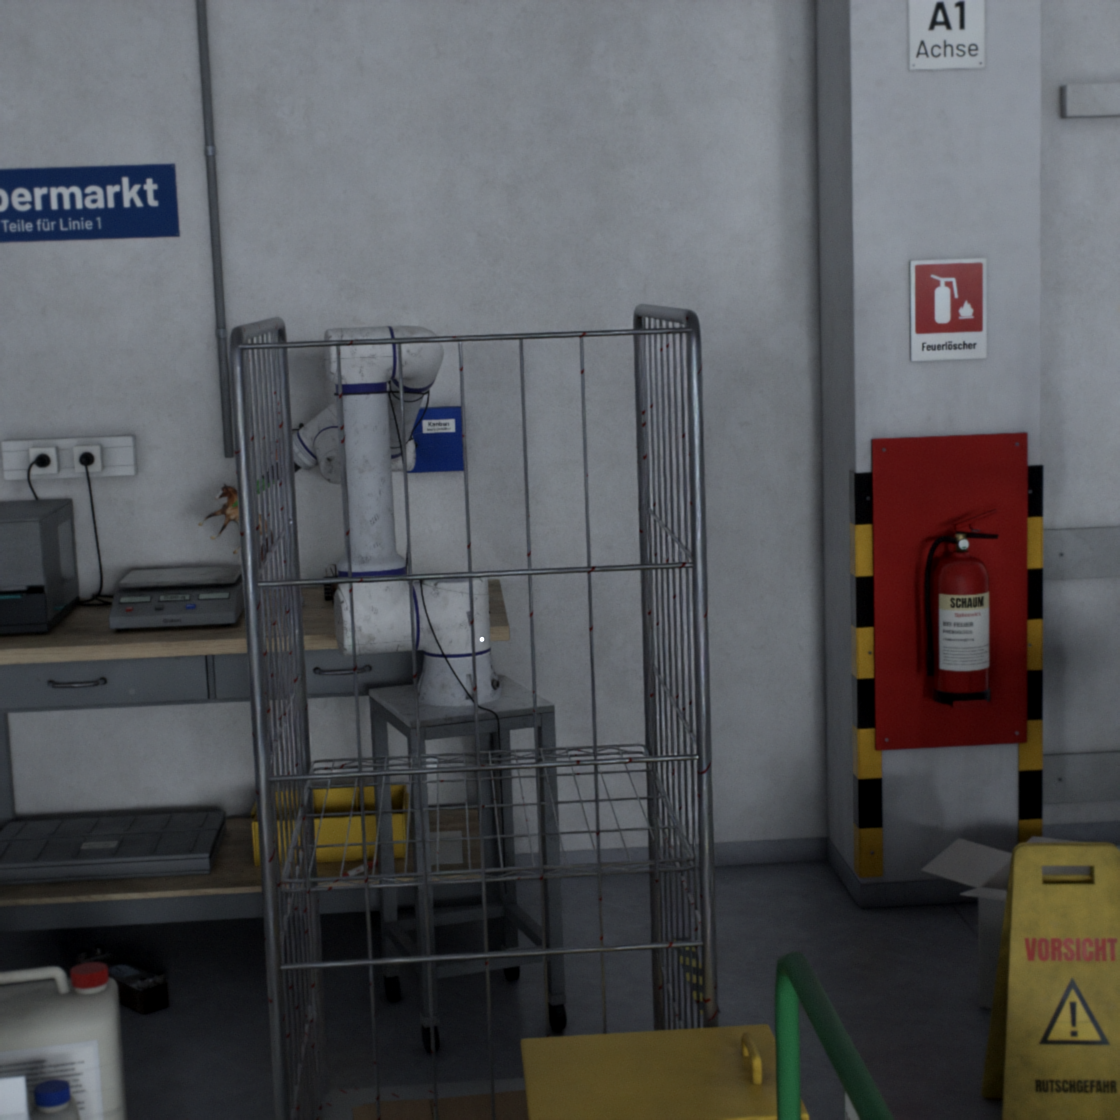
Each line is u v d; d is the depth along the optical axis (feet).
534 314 17.620
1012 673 16.854
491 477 17.816
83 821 17.243
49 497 17.560
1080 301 17.957
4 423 17.432
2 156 17.082
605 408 17.795
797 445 17.973
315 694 15.649
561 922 14.491
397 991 15.253
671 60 17.365
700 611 9.433
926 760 16.980
